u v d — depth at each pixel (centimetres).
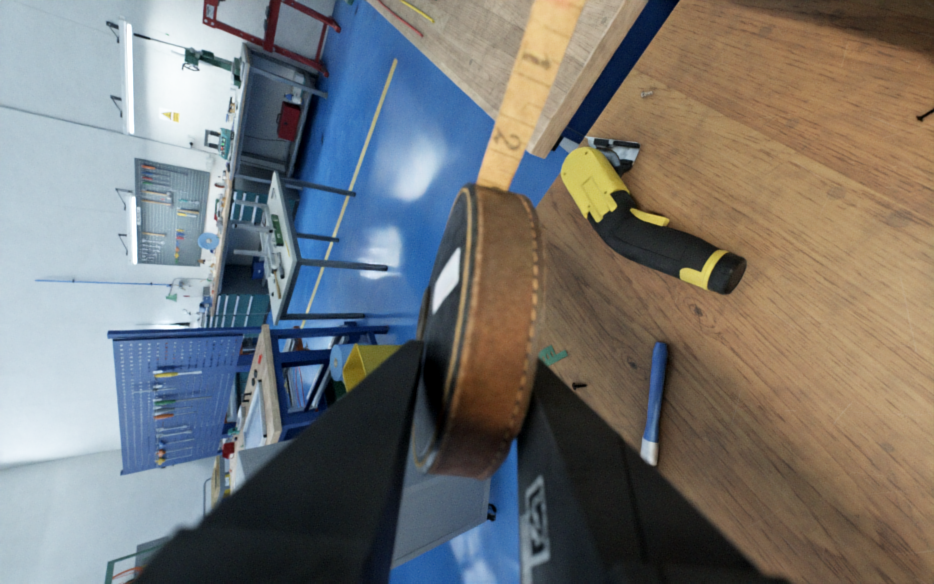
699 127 38.6
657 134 42.1
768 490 32.6
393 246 288.0
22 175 436.9
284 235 267.4
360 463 6.4
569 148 73.2
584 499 6.2
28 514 732.0
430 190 248.8
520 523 9.4
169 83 434.6
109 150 455.7
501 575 177.8
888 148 28.1
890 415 27.3
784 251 32.6
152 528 801.0
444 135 238.7
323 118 460.2
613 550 5.3
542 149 58.3
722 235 36.4
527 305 9.3
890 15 28.4
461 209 12.3
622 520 5.9
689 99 39.5
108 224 514.9
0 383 617.7
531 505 8.6
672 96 41.0
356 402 8.1
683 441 38.2
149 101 438.5
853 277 29.2
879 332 28.0
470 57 71.5
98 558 733.7
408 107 280.7
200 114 469.5
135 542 773.7
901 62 27.8
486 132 205.0
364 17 365.5
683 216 39.4
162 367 217.4
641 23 53.0
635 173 43.9
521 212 11.0
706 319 37.2
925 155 26.7
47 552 708.8
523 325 9.2
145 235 545.7
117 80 413.4
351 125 378.4
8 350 582.8
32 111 401.9
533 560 8.0
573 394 9.7
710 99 37.9
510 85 10.9
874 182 28.6
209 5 377.7
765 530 32.6
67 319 588.1
